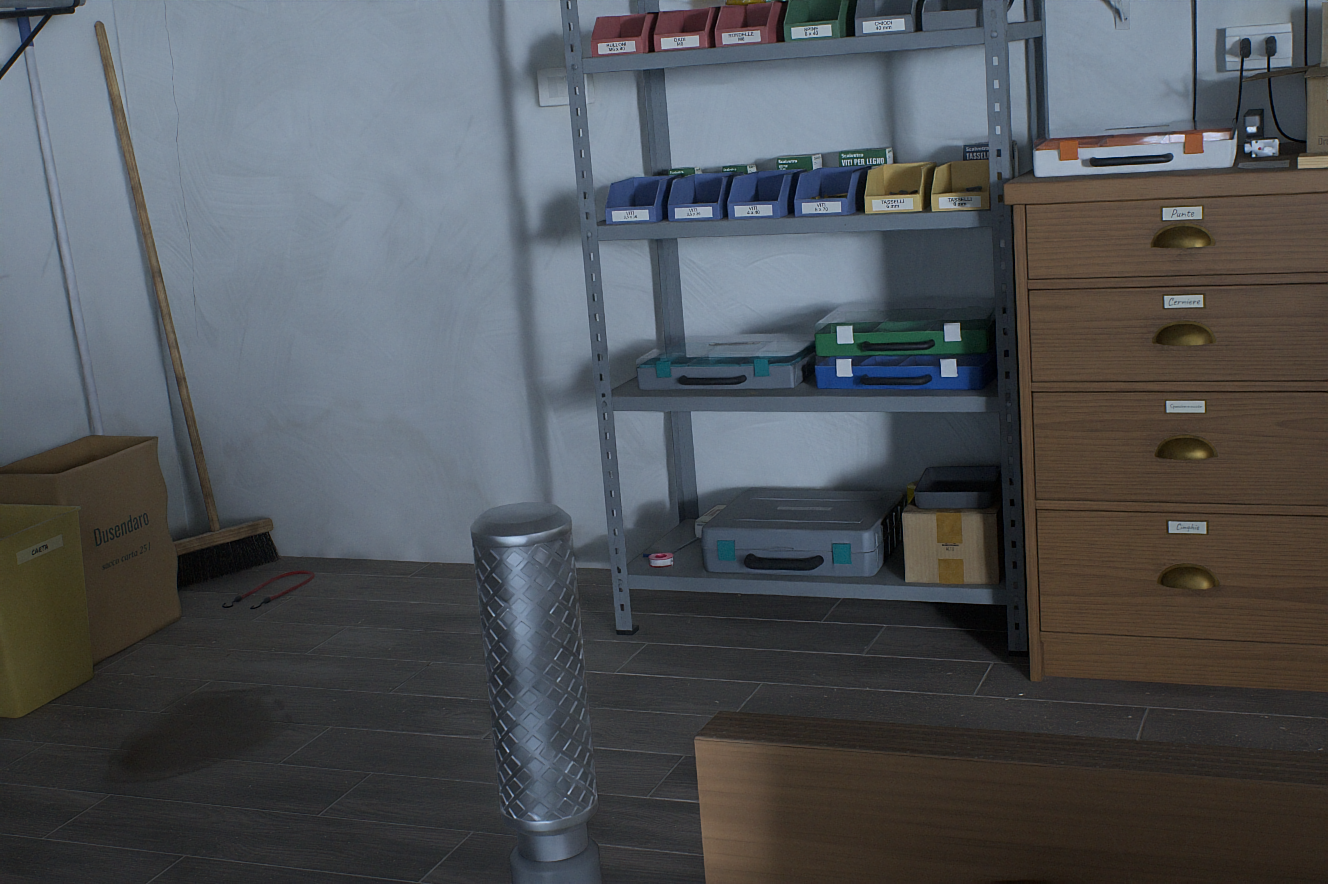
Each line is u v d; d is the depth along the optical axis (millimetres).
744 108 3754
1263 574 3030
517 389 4108
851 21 3302
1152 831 395
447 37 3966
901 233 3692
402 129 4059
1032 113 3524
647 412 4001
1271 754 396
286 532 4445
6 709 3461
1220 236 2929
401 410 4239
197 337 4407
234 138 4234
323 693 3464
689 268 3884
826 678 3325
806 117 3709
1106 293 3018
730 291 3861
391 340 4203
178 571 4206
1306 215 2872
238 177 4255
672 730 3137
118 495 3797
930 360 3481
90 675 3646
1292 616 3029
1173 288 2976
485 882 2621
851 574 3482
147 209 4373
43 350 4066
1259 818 385
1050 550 3158
